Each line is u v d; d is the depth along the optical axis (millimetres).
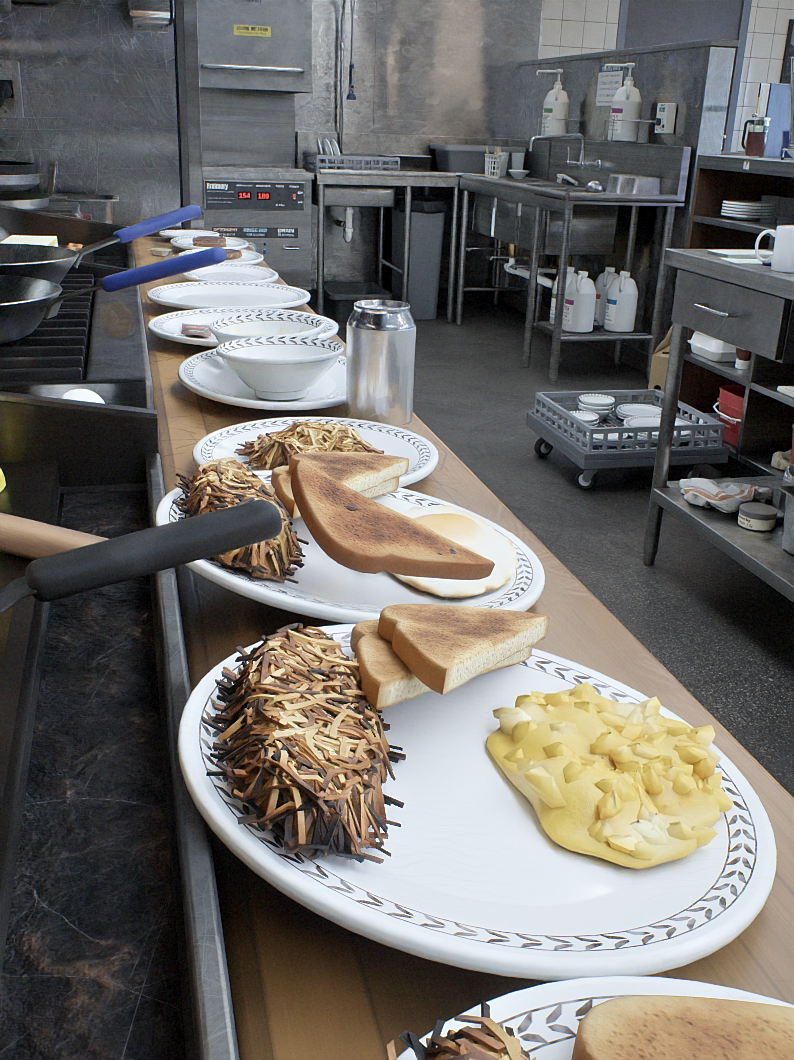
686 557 3066
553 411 3763
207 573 583
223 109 6332
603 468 3503
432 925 343
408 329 982
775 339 2297
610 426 3794
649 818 426
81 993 343
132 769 460
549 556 745
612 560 3024
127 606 611
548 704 493
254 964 377
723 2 6948
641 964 342
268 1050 343
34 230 1986
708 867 410
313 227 6811
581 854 414
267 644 461
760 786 492
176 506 673
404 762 455
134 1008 338
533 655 560
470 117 6803
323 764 382
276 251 6115
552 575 714
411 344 992
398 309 974
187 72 2471
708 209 3844
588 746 467
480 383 5024
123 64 2429
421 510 764
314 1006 360
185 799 395
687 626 2639
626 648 617
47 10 2352
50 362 942
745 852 419
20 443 769
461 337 6082
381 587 637
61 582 485
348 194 6194
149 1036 328
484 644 473
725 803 445
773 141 3662
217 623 628
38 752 471
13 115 2370
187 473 887
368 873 373
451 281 6395
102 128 2467
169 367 1252
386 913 343
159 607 551
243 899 408
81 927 371
